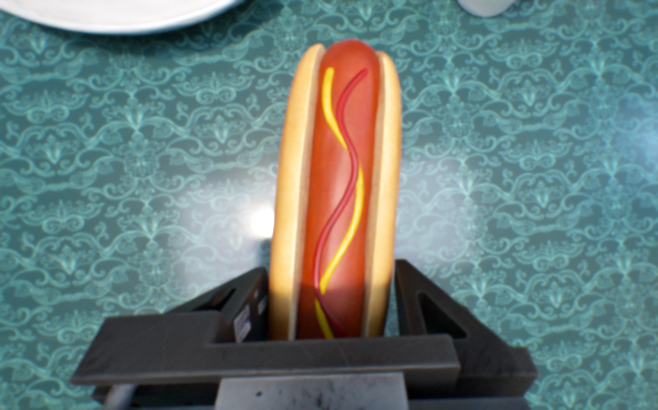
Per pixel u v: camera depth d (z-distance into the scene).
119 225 0.217
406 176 0.229
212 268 0.221
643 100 0.239
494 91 0.233
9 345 0.213
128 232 0.217
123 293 0.217
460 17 0.231
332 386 0.070
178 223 0.219
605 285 0.237
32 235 0.214
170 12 0.208
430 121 0.230
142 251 0.218
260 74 0.223
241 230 0.222
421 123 0.229
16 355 0.213
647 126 0.239
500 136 0.233
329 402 0.068
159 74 0.219
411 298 0.112
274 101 0.223
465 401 0.071
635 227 0.239
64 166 0.215
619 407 0.237
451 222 0.230
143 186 0.218
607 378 0.237
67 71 0.216
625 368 0.238
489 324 0.232
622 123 0.238
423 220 0.229
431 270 0.229
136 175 0.218
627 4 0.239
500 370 0.091
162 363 0.075
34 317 0.214
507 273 0.233
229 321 0.091
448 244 0.230
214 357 0.075
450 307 0.108
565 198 0.235
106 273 0.216
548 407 0.234
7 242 0.213
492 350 0.095
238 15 0.222
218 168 0.221
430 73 0.230
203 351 0.077
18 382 0.213
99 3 0.207
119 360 0.077
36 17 0.173
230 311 0.097
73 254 0.215
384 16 0.228
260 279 0.122
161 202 0.219
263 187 0.223
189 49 0.220
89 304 0.216
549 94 0.235
